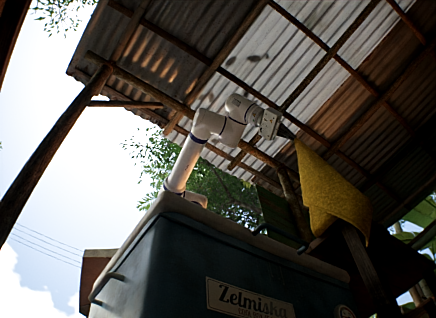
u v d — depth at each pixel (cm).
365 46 207.3
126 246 64.5
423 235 265.5
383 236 99.5
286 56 213.6
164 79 226.2
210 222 61.0
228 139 153.4
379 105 224.7
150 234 53.5
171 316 39.2
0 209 80.7
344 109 237.4
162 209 58.2
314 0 190.2
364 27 197.5
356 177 280.1
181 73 223.3
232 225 63.8
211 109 240.0
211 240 56.3
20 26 45.9
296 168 272.6
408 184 286.3
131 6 194.4
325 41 205.8
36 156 105.0
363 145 259.1
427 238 259.0
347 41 205.8
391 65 214.6
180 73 223.6
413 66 204.2
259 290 53.2
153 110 241.5
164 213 56.3
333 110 238.0
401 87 225.1
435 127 244.8
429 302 121.2
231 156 263.3
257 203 1112.7
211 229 58.8
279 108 230.6
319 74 221.5
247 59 215.4
